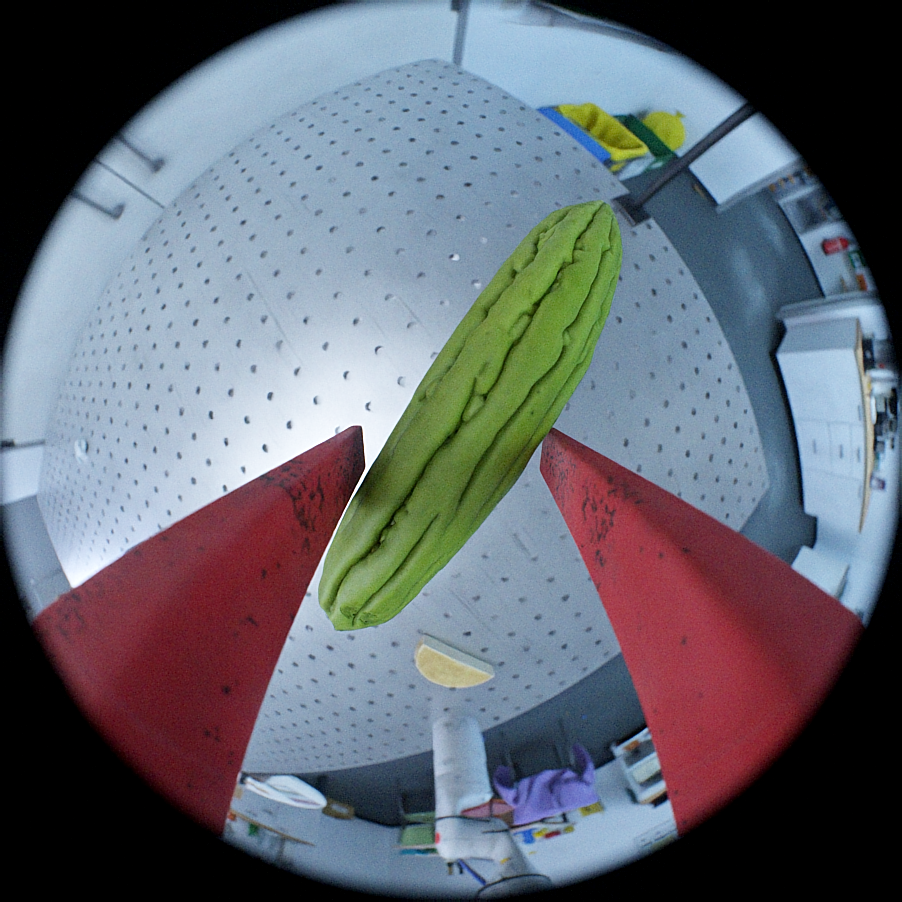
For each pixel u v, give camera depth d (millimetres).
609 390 412
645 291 400
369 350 390
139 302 346
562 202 378
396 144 351
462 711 462
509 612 439
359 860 904
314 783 1583
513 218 379
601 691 1534
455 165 363
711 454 435
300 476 56
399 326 389
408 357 393
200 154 322
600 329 81
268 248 362
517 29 268
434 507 74
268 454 395
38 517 930
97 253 277
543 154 365
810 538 1638
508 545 426
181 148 258
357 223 368
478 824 201
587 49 355
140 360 361
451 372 74
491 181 369
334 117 330
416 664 415
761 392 1382
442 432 73
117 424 367
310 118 325
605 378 410
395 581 78
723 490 446
